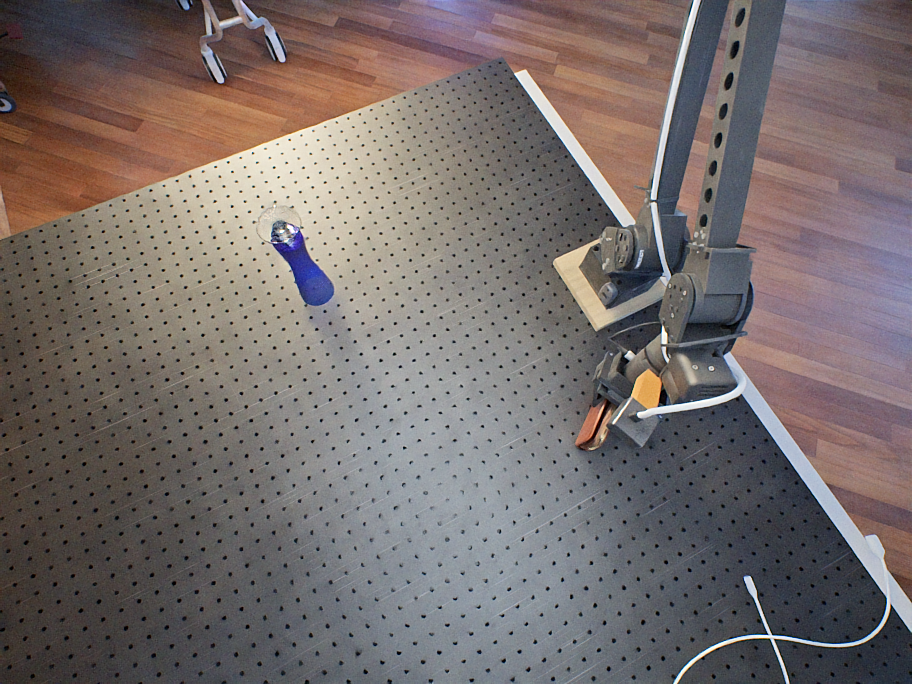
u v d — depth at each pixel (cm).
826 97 221.2
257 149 92.7
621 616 67.7
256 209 88.3
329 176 91.0
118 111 209.5
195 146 204.3
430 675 64.8
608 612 67.8
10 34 201.6
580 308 83.2
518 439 75.5
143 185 197.2
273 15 230.5
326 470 74.5
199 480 72.8
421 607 67.5
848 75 226.0
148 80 215.6
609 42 229.6
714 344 54.0
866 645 67.1
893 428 170.7
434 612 67.3
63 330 79.7
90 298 81.8
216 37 195.6
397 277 84.3
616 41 229.9
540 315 82.6
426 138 94.5
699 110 57.3
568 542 70.7
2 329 79.6
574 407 77.4
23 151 201.4
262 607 67.0
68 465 72.7
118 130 206.1
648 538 71.1
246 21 193.8
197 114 209.9
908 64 229.3
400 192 90.2
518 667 65.3
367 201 89.4
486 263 85.6
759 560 70.5
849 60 229.2
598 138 210.5
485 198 90.2
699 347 54.4
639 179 203.8
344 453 74.2
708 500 73.1
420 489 72.7
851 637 67.4
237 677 64.2
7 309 80.7
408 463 73.9
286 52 216.8
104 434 74.3
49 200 193.9
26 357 78.1
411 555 69.6
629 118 214.6
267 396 76.9
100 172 198.9
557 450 75.1
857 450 167.9
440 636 66.3
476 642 66.2
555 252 86.7
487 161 93.0
